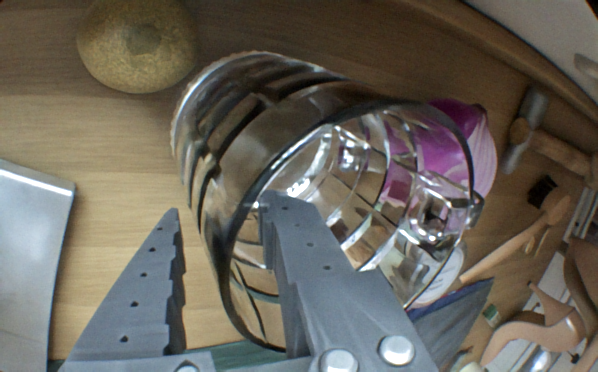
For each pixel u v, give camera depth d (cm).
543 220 33.9
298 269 8.3
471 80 24.1
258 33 16.4
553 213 33.6
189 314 22.9
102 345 6.1
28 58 12.0
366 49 19.3
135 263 8.5
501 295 47.9
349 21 18.1
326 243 9.3
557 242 51.8
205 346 25.0
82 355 5.8
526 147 28.3
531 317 51.7
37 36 11.8
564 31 11.4
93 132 15.1
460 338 45.8
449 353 45.4
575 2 7.0
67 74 13.3
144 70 10.8
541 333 47.4
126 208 17.6
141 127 16.1
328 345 5.5
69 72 13.4
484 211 33.3
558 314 44.8
